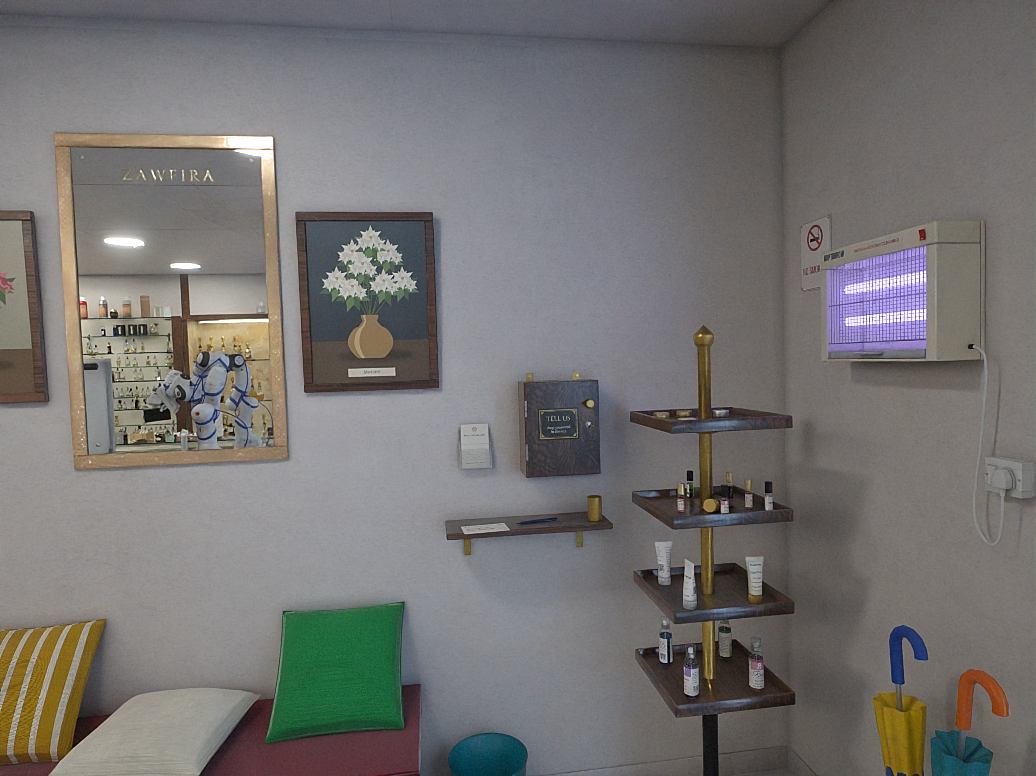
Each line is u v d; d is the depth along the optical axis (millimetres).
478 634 2123
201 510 1983
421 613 2093
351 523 2050
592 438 2006
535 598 2146
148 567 1967
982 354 1388
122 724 1683
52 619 1934
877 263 1704
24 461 1906
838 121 1905
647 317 2163
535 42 2074
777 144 2206
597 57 2105
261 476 2005
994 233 1396
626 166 2133
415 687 2060
